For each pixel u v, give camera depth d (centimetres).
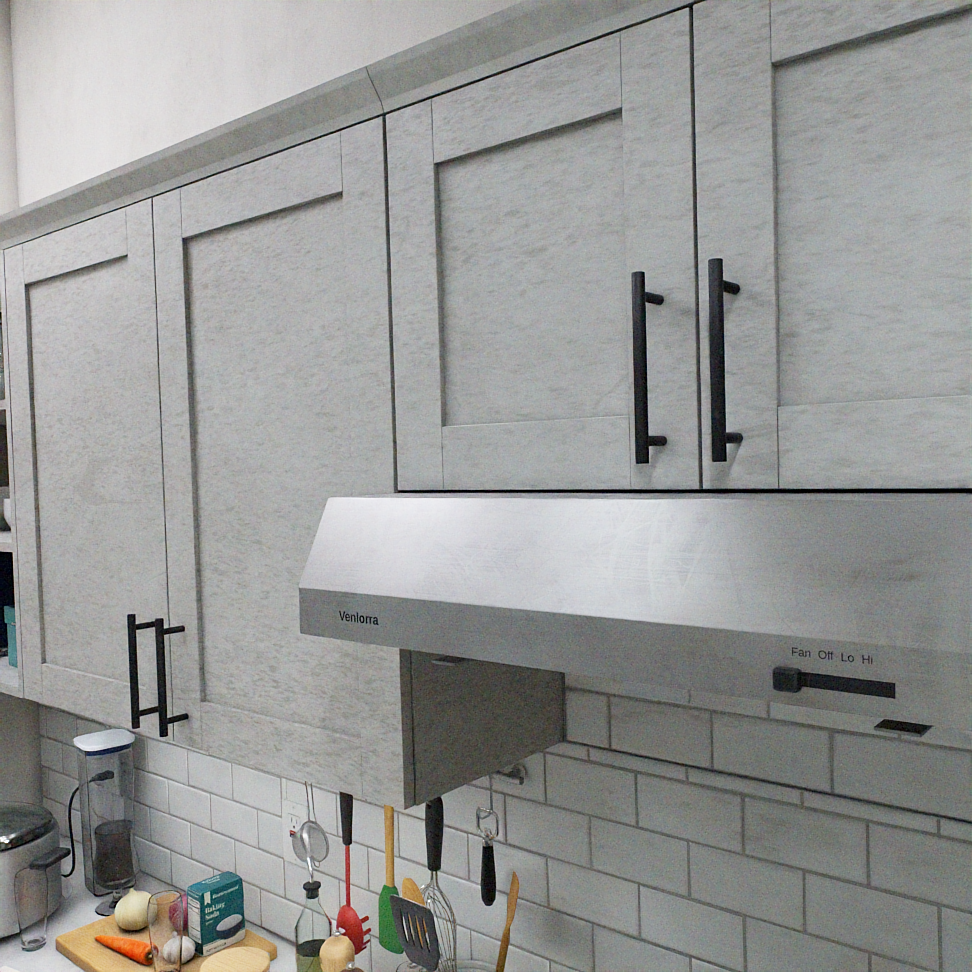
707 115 81.8
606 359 90.2
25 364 162.4
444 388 103.2
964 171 70.1
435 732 113.0
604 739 129.8
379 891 159.6
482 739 119.9
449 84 99.8
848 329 75.9
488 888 135.6
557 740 133.0
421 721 111.1
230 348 127.2
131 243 139.8
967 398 69.9
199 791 192.1
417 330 104.4
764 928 116.3
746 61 79.4
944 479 71.2
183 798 195.7
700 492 85.6
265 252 121.6
